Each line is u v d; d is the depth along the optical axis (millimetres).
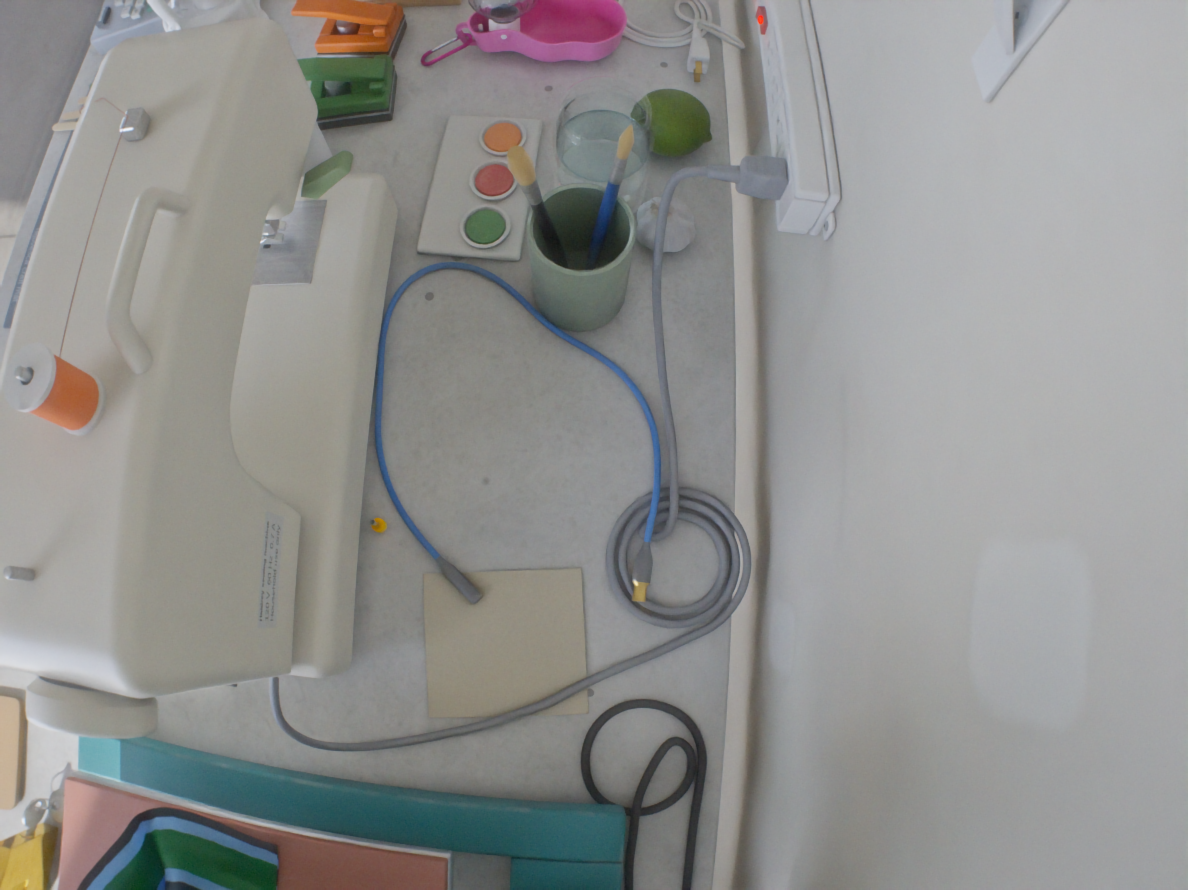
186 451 312
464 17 667
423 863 412
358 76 587
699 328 591
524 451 568
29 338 286
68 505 269
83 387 262
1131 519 161
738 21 722
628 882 487
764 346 614
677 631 539
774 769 483
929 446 298
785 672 487
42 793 495
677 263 604
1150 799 139
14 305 593
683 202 584
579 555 551
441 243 597
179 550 306
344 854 412
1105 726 160
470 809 471
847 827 335
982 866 205
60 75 1549
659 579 548
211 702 520
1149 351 155
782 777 462
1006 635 221
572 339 582
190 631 314
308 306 516
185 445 311
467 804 473
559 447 569
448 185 610
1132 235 160
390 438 569
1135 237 158
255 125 347
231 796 467
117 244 296
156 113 314
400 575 546
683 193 619
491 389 578
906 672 300
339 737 518
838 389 423
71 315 288
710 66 654
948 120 269
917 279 313
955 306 275
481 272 595
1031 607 207
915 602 300
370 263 531
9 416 277
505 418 573
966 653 248
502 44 629
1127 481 164
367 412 546
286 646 442
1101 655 167
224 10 390
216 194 317
